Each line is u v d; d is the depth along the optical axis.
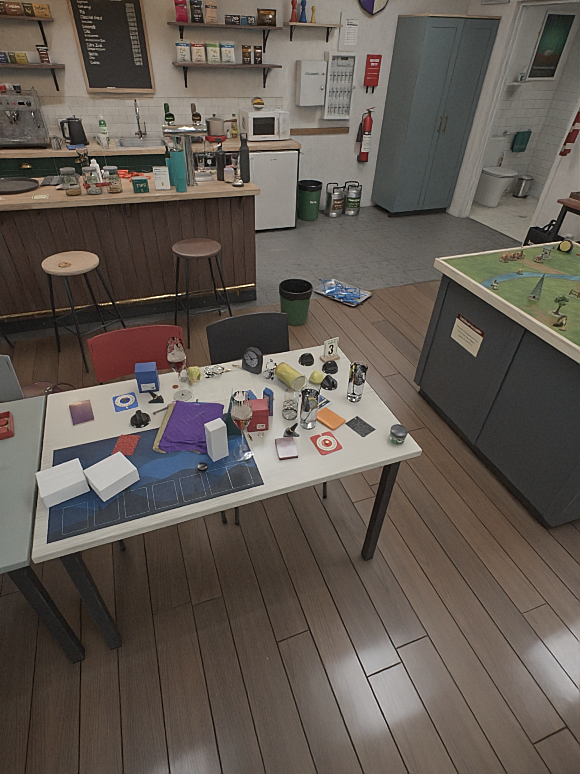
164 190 3.044
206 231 3.329
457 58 4.763
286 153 4.700
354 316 3.660
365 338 3.394
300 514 2.120
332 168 5.613
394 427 1.477
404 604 1.799
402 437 1.452
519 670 1.628
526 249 2.498
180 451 1.428
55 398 1.618
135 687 1.548
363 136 5.418
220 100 4.742
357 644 1.675
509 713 1.524
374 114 5.392
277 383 1.727
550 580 1.902
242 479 1.345
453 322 2.369
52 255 2.777
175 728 1.462
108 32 4.114
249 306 3.742
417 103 4.900
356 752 1.428
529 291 2.075
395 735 1.465
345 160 5.609
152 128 4.683
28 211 2.860
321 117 5.176
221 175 3.259
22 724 1.463
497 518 2.138
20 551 1.144
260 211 4.981
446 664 1.633
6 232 2.890
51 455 1.402
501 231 5.415
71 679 1.563
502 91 4.955
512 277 2.194
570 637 1.724
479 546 2.016
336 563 1.929
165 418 1.503
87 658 1.615
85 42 4.101
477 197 6.291
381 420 1.576
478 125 5.206
